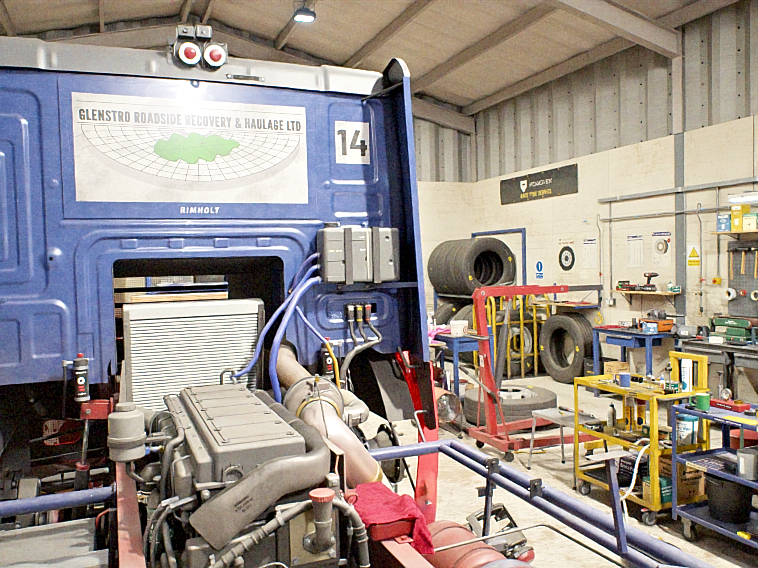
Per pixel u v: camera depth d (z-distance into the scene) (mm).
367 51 10003
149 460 3848
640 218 8322
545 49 9101
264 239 3327
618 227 8687
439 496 5036
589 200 9188
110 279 3060
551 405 7002
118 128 3050
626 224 8551
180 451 2262
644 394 4348
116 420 2137
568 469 5598
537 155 10312
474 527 3848
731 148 7076
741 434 4716
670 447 4354
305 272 3404
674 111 7720
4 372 2899
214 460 1995
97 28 9773
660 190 7935
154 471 2573
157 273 3770
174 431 2540
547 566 3848
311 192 3406
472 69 10265
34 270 2953
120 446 2133
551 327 9576
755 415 3954
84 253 3008
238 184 3264
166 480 2185
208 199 3211
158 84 3119
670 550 1996
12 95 2903
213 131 3212
